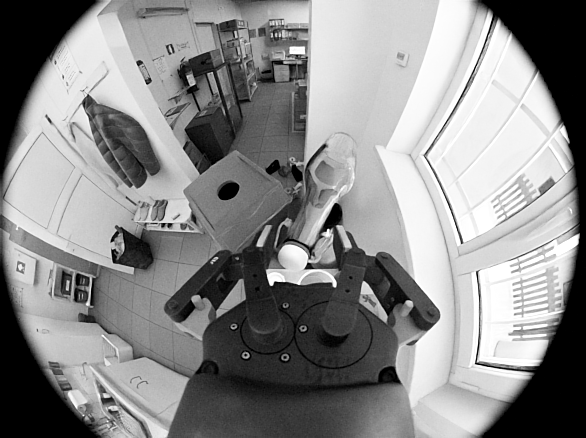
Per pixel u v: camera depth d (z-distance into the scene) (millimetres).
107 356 607
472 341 153
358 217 965
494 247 173
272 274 649
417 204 462
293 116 2550
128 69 294
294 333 51
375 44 321
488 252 192
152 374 628
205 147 1849
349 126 757
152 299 1256
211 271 83
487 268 199
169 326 1140
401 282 67
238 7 1457
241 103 2982
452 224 368
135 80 381
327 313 51
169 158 932
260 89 3372
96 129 396
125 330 1009
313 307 62
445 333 256
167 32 559
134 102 460
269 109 2727
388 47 314
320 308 62
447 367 190
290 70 3611
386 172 532
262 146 2175
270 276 653
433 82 253
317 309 61
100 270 1341
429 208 454
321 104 653
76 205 600
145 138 679
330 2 189
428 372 206
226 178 870
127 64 268
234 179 862
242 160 914
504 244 140
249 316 50
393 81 392
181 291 66
